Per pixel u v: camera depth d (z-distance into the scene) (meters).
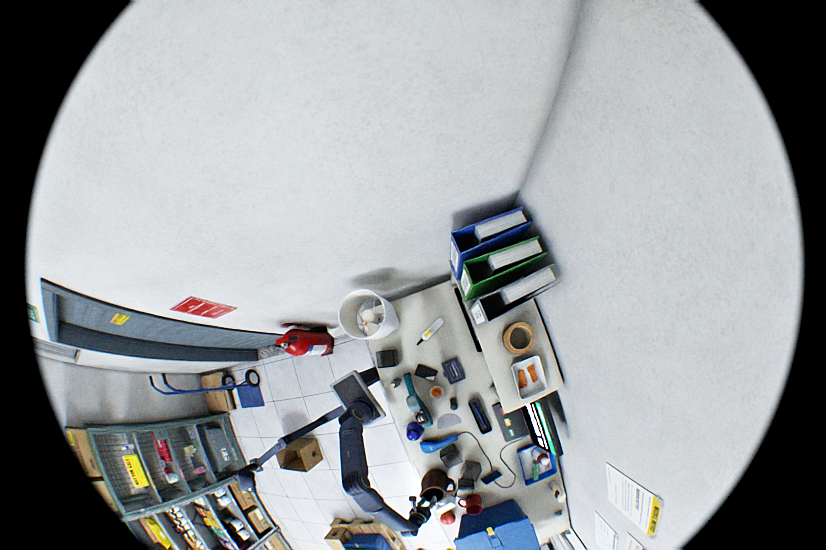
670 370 0.210
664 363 0.226
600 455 0.430
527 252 0.550
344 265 0.701
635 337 0.306
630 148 0.212
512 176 0.533
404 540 1.299
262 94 0.186
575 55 0.205
